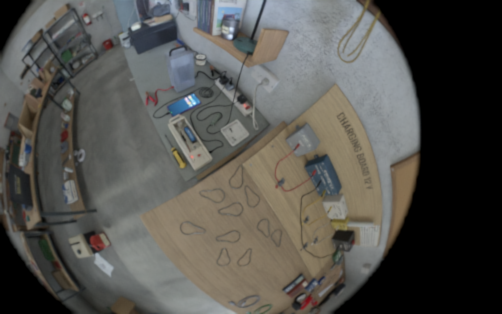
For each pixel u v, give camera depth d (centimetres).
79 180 108.1
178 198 36.4
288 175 38.0
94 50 206.6
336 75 18.5
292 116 43.3
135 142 131.1
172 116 57.2
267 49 27.9
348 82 15.6
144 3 127.1
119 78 172.1
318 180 32.9
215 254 29.1
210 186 38.1
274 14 22.8
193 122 57.4
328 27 11.7
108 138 131.8
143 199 109.0
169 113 58.3
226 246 30.3
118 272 66.1
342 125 21.0
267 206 35.3
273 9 21.5
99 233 86.1
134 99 153.6
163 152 128.0
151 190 113.0
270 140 44.2
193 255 28.9
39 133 129.1
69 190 76.8
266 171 38.7
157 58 76.7
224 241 31.1
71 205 77.5
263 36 22.3
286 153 41.1
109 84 167.8
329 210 26.6
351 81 14.5
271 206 34.6
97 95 159.5
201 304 54.1
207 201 36.3
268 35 22.5
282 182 36.1
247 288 21.3
